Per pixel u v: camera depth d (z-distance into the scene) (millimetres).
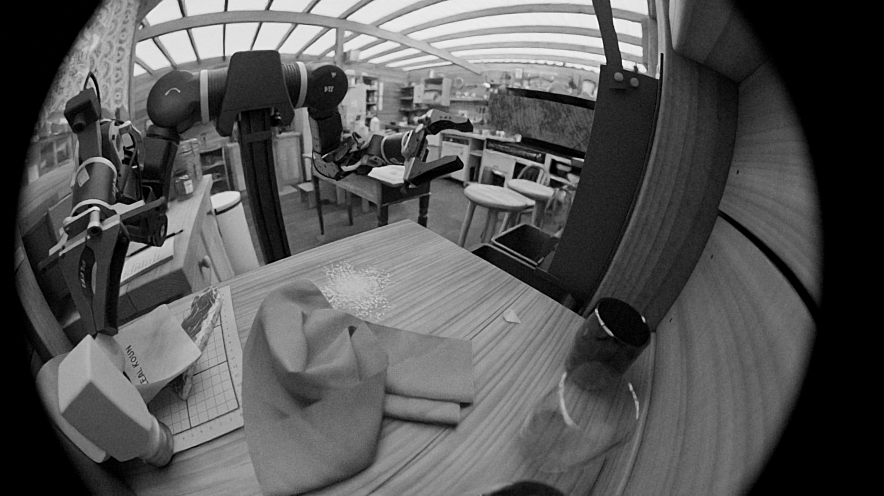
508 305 247
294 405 130
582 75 2293
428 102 4320
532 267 654
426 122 368
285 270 271
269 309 163
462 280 281
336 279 265
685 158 109
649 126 139
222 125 274
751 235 51
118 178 119
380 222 1375
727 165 74
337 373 124
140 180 160
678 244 136
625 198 186
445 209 3017
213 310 184
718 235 90
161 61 1254
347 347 149
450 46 2819
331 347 167
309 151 3580
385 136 423
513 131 366
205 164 2829
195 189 646
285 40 2119
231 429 106
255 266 1448
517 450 120
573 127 287
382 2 1561
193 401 111
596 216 218
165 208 128
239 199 1224
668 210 137
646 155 152
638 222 165
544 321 227
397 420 140
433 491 99
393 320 221
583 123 272
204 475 70
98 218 68
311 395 119
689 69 68
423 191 1490
